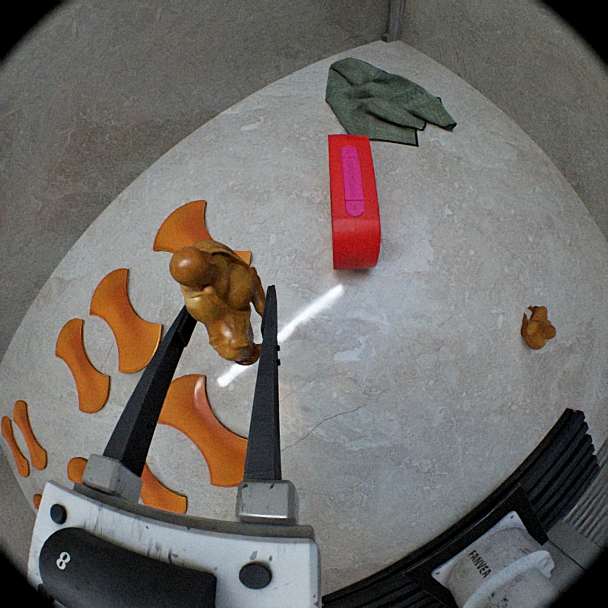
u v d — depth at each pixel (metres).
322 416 0.305
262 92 0.383
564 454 0.222
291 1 0.238
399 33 0.365
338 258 0.270
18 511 0.268
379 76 0.340
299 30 0.301
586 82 0.138
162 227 0.350
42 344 0.362
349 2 0.271
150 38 0.193
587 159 0.239
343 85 0.368
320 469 0.296
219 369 0.324
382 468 0.289
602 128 0.169
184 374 0.327
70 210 0.324
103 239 0.372
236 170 0.361
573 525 0.291
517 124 0.333
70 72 0.157
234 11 0.219
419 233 0.324
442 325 0.306
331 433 0.301
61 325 0.360
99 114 0.241
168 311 0.341
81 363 0.335
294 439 0.304
